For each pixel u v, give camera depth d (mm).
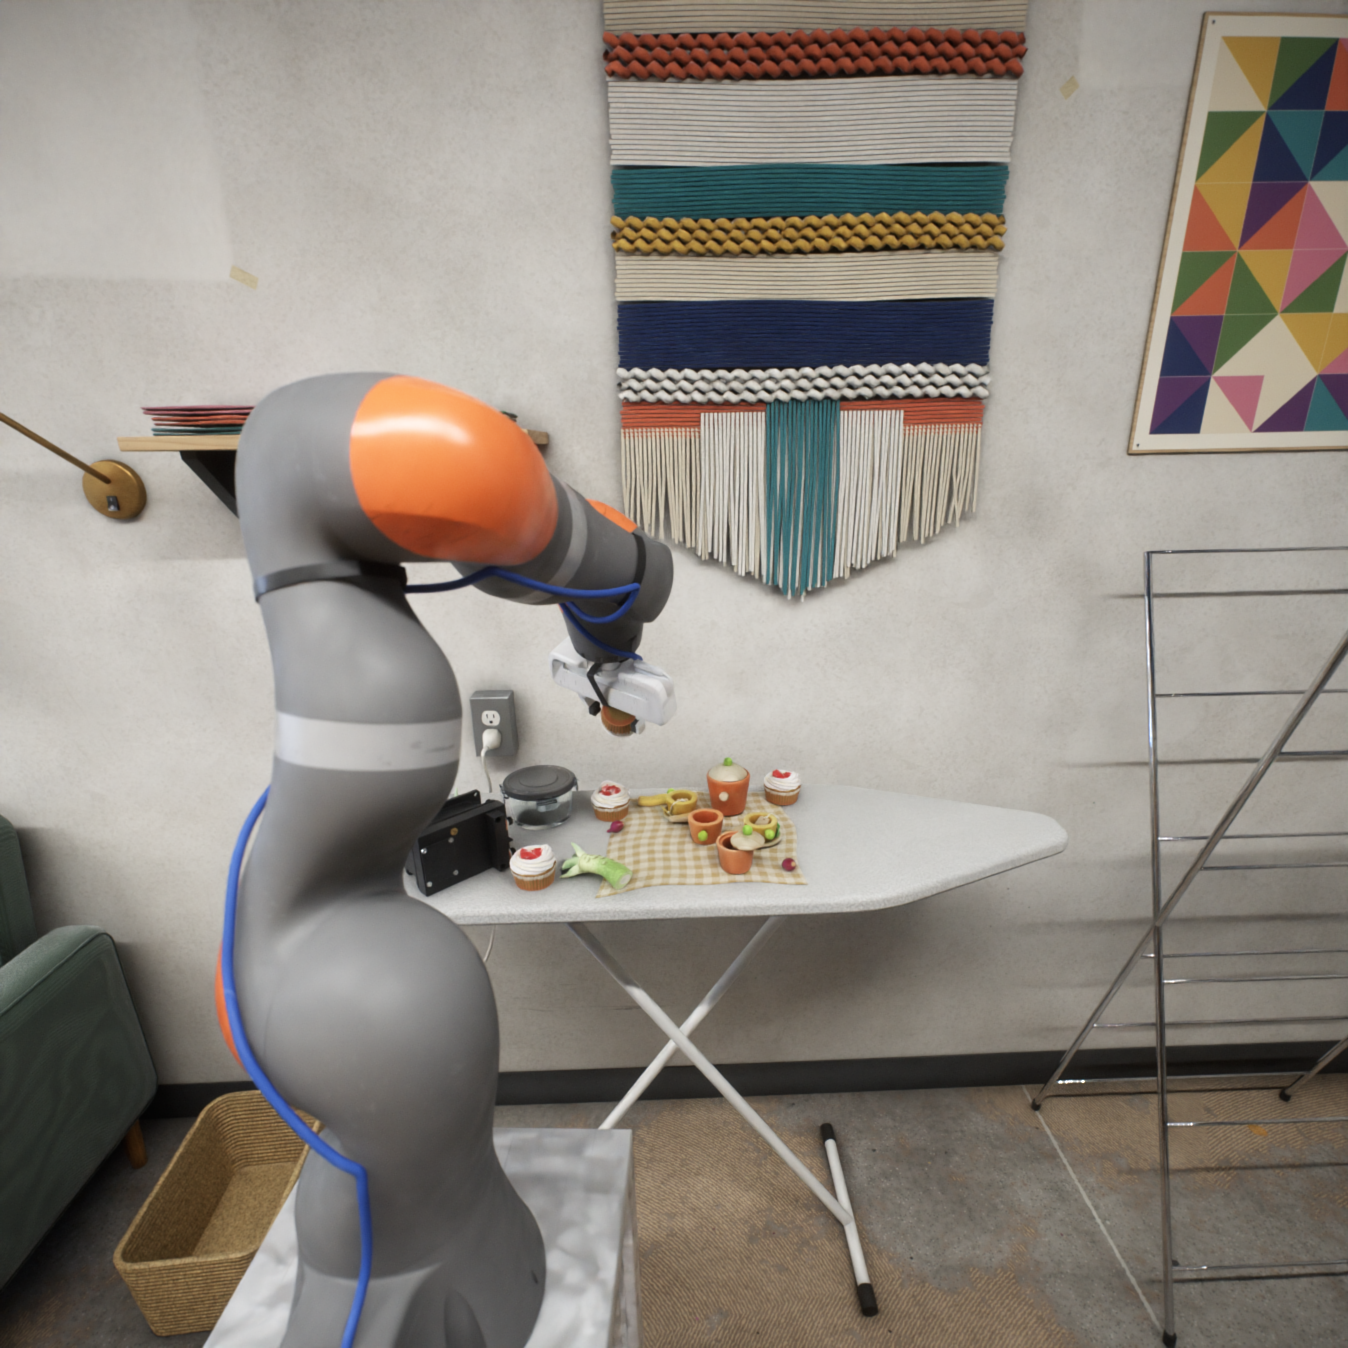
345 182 1136
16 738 1418
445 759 560
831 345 1213
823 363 1242
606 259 1181
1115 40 1107
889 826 1210
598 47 1090
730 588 1364
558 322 1209
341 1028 512
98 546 1304
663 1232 1462
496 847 1081
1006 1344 1271
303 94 1098
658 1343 1280
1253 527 1356
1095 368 1257
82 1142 1391
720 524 1298
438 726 548
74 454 1253
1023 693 1450
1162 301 1220
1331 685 1465
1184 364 1253
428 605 1357
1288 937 1667
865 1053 1740
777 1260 1408
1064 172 1161
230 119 1106
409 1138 538
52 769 1441
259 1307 714
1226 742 1499
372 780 519
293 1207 808
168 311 1187
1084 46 1108
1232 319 1232
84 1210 1528
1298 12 1102
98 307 1182
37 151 1112
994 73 1092
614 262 1183
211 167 1125
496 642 1384
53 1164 1326
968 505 1327
